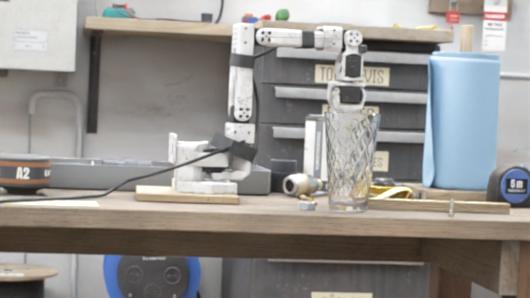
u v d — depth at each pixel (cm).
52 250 205.9
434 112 207.3
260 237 211.4
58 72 357.1
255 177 197.3
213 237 210.1
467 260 190.0
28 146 353.9
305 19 368.1
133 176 194.3
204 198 178.0
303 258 212.7
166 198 177.4
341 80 188.5
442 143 205.7
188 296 341.3
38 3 330.0
